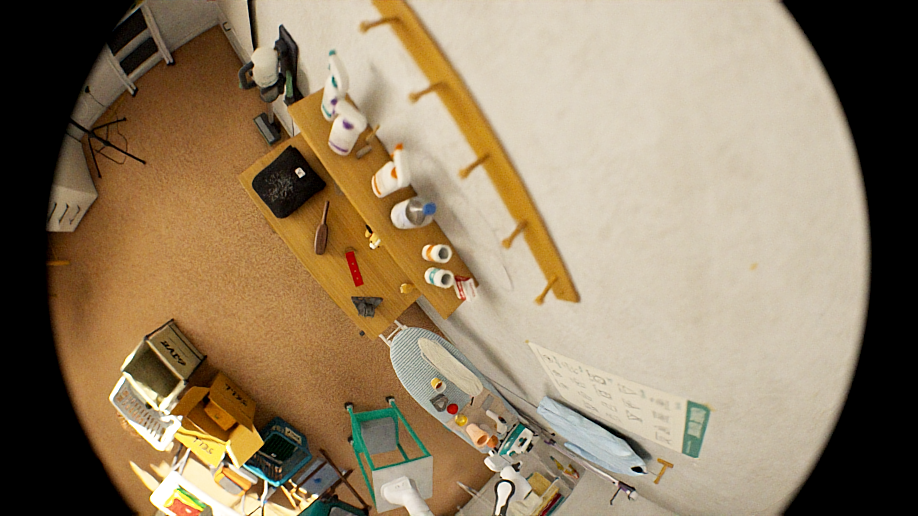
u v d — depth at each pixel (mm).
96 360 857
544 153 423
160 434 1051
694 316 385
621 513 1724
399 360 1250
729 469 519
